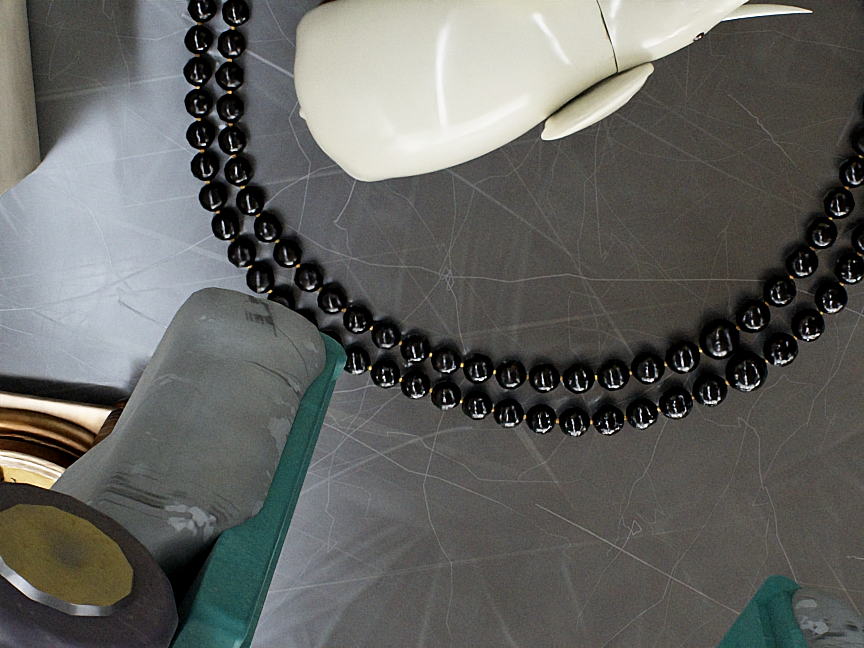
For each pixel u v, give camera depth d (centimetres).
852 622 14.4
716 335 34.4
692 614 36.6
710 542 36.2
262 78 34.0
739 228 34.6
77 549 9.9
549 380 34.8
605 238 34.7
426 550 36.3
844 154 34.3
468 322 35.1
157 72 33.9
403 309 35.1
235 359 13.1
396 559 36.3
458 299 35.0
